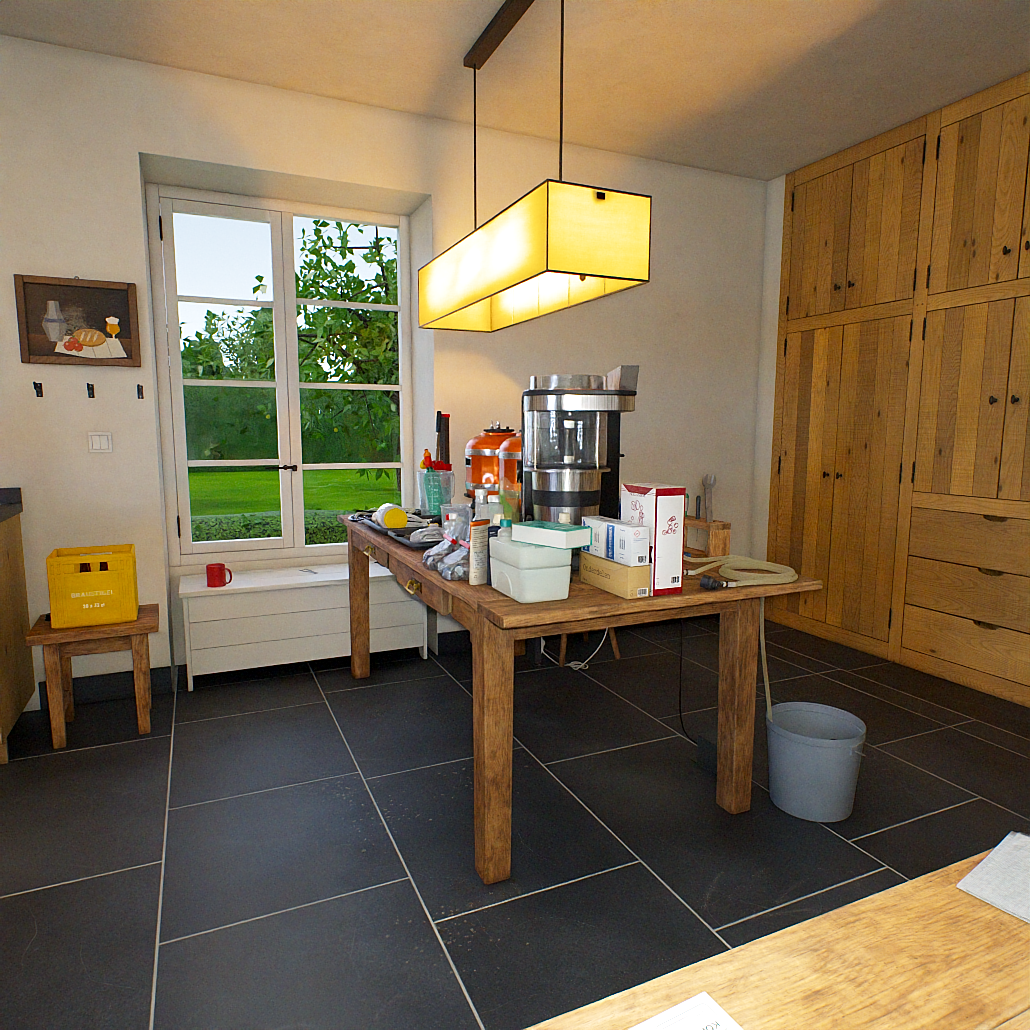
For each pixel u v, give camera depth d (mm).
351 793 2294
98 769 2449
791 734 2123
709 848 1999
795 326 4075
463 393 3578
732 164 3936
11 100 2688
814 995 481
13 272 2754
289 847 1998
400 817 2153
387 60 2831
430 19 2546
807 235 3963
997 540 3102
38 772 2427
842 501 3839
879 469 3621
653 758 2543
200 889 1815
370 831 2078
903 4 2448
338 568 3639
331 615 3400
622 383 1950
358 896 1790
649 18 2536
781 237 4136
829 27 2589
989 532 3132
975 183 3110
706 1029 451
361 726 2808
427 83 3020
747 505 4446
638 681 3316
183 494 3453
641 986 488
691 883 1845
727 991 484
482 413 3633
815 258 3921
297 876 1869
